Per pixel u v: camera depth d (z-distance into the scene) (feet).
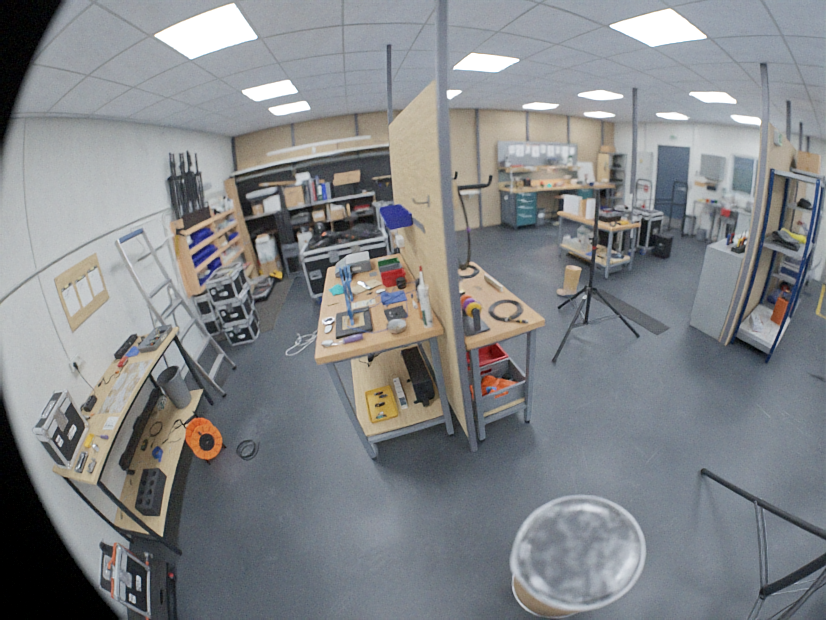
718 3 2.993
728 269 7.688
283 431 5.333
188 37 2.169
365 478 4.641
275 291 12.641
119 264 3.503
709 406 5.856
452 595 2.653
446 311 4.517
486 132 20.433
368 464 4.971
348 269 6.453
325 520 3.569
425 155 3.994
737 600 1.504
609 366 7.834
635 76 9.426
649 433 5.516
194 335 7.405
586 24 5.450
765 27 3.011
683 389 6.591
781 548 1.937
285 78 6.719
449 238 3.745
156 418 3.545
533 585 1.762
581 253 14.565
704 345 8.176
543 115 21.989
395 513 4.016
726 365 7.112
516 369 6.312
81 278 1.832
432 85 3.204
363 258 6.997
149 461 2.398
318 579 2.419
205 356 7.291
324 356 3.893
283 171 14.666
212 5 1.832
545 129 22.511
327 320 4.809
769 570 1.684
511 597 2.643
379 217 14.972
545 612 1.991
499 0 4.474
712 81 7.773
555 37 6.500
